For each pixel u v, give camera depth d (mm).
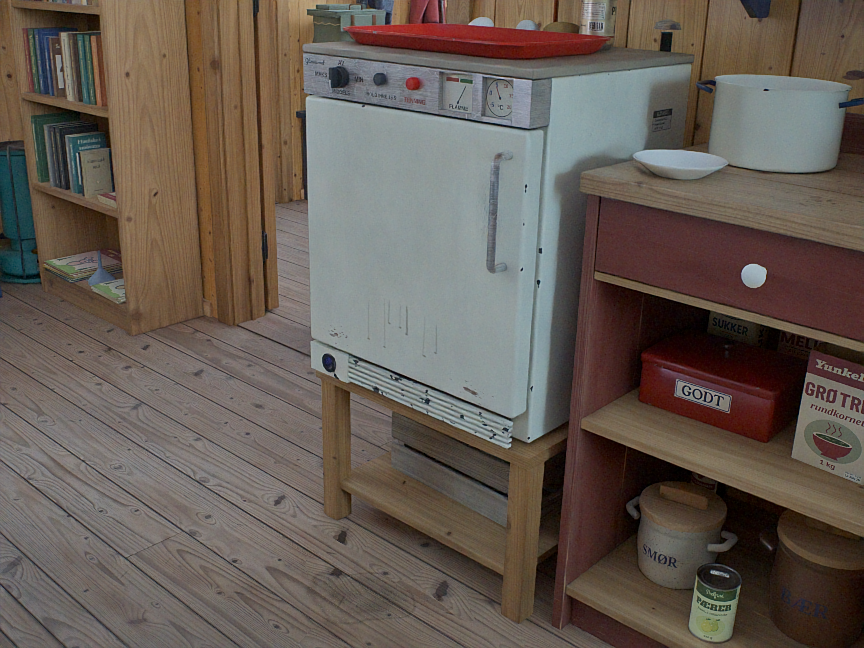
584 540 1729
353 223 1736
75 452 2335
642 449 1528
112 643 1686
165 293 3110
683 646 1572
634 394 1695
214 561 1929
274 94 4583
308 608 1797
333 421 1997
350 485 2036
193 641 1699
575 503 1664
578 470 1640
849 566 1491
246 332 3118
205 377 2775
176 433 2444
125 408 2571
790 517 1610
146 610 1776
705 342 1684
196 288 3198
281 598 1824
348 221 1744
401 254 1671
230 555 1950
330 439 2020
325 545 1994
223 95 2896
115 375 2771
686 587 1712
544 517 1912
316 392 2700
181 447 2375
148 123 2901
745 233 1311
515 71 1407
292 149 4741
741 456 1487
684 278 1394
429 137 1557
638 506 1867
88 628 1722
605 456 1703
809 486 1404
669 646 1592
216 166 2986
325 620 1765
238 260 3105
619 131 1607
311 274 1857
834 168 1538
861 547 1528
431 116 1547
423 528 1901
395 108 1609
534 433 1657
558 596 1735
